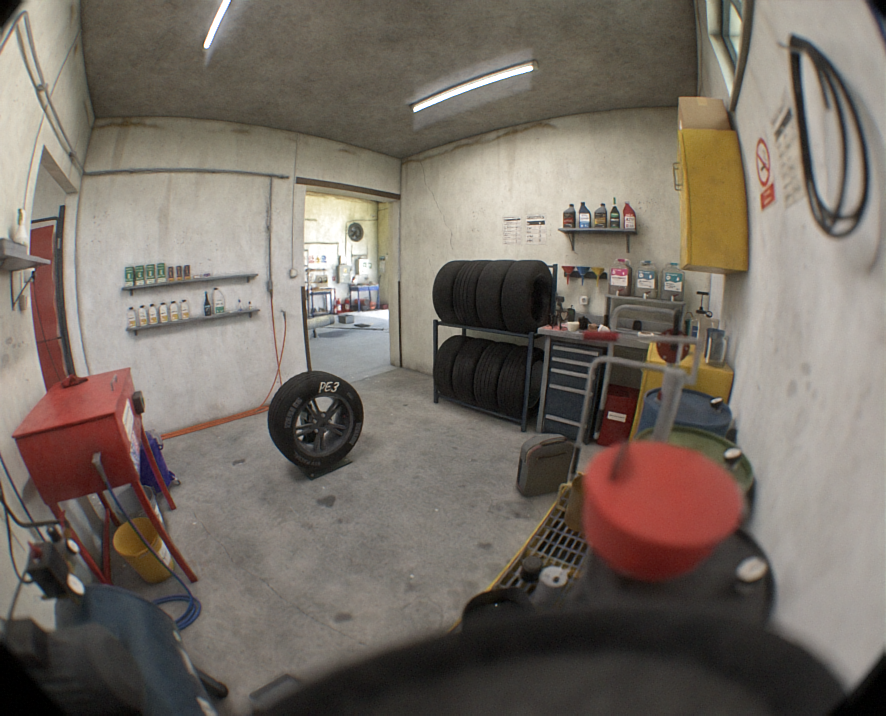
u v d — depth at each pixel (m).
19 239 0.341
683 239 1.254
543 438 1.670
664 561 0.248
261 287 2.618
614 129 2.046
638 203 2.092
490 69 1.686
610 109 1.996
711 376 1.054
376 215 10.844
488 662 0.153
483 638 0.153
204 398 2.261
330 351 5.047
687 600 0.262
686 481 0.327
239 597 0.801
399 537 1.347
